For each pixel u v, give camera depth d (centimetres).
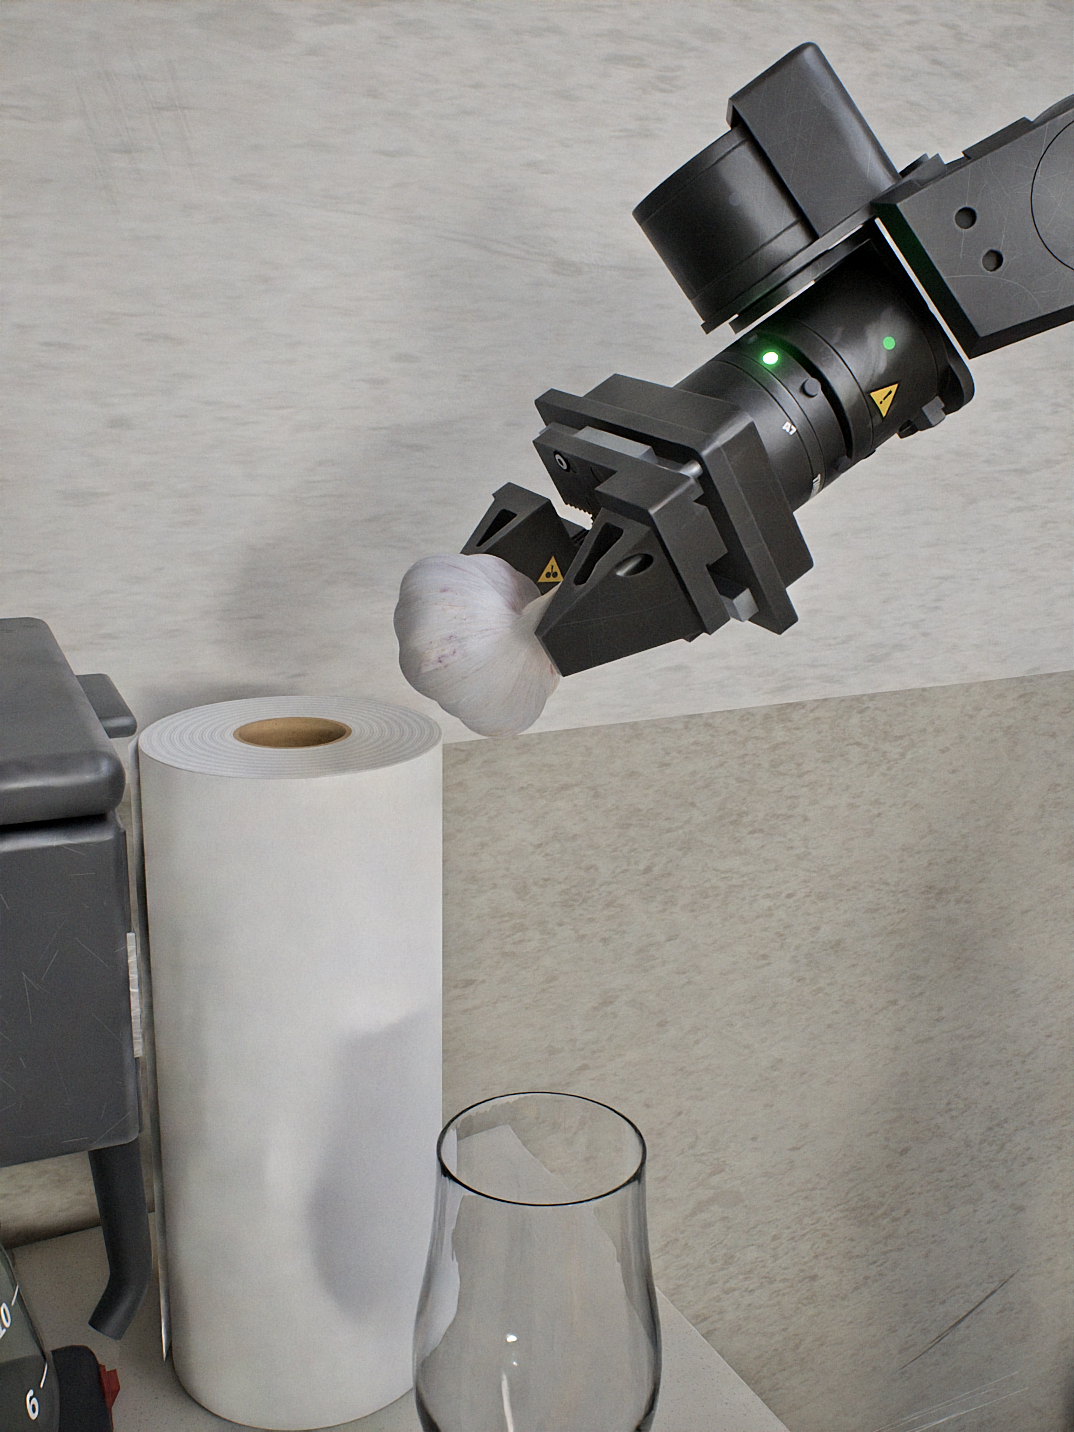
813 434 45.8
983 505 89.2
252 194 64.4
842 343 46.0
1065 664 96.1
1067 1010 104.9
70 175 60.8
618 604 42.0
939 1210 103.6
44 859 35.5
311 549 69.7
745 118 44.6
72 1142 37.6
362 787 52.9
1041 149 42.7
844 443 46.6
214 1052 55.1
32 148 59.9
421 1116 58.9
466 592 44.2
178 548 66.7
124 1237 53.5
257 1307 57.6
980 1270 107.5
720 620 42.1
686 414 44.2
